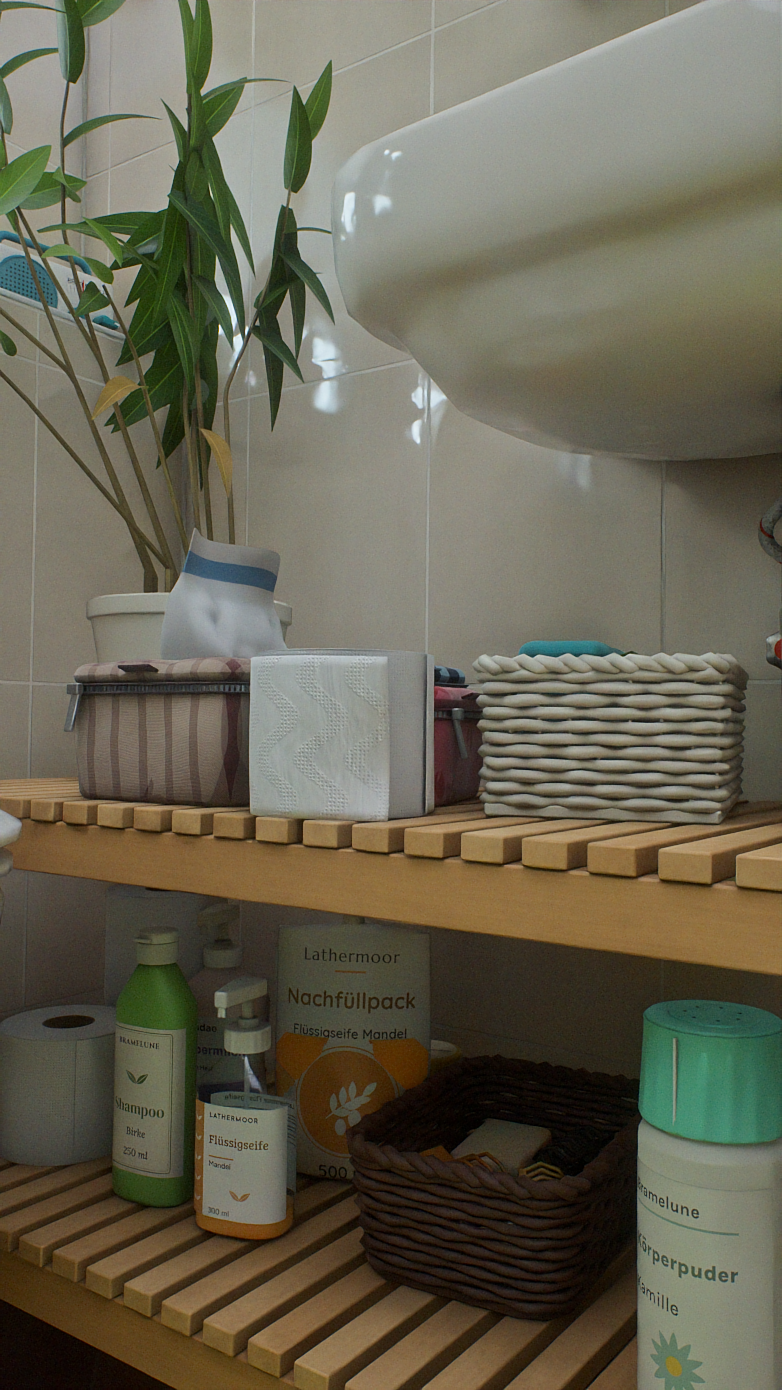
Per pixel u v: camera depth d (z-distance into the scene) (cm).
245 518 128.3
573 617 103.3
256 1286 70.5
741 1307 51.7
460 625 110.5
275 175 127.3
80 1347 89.6
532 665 65.4
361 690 62.3
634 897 50.7
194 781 71.4
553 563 104.7
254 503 127.5
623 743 63.8
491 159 62.1
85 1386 84.4
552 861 52.9
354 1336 63.6
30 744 116.3
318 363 122.6
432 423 113.3
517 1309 65.2
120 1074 81.7
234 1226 74.8
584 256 61.4
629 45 56.9
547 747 65.5
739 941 47.8
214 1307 67.5
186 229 100.2
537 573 105.6
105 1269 71.0
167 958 81.5
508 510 107.7
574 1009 101.9
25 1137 87.5
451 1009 109.6
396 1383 59.1
